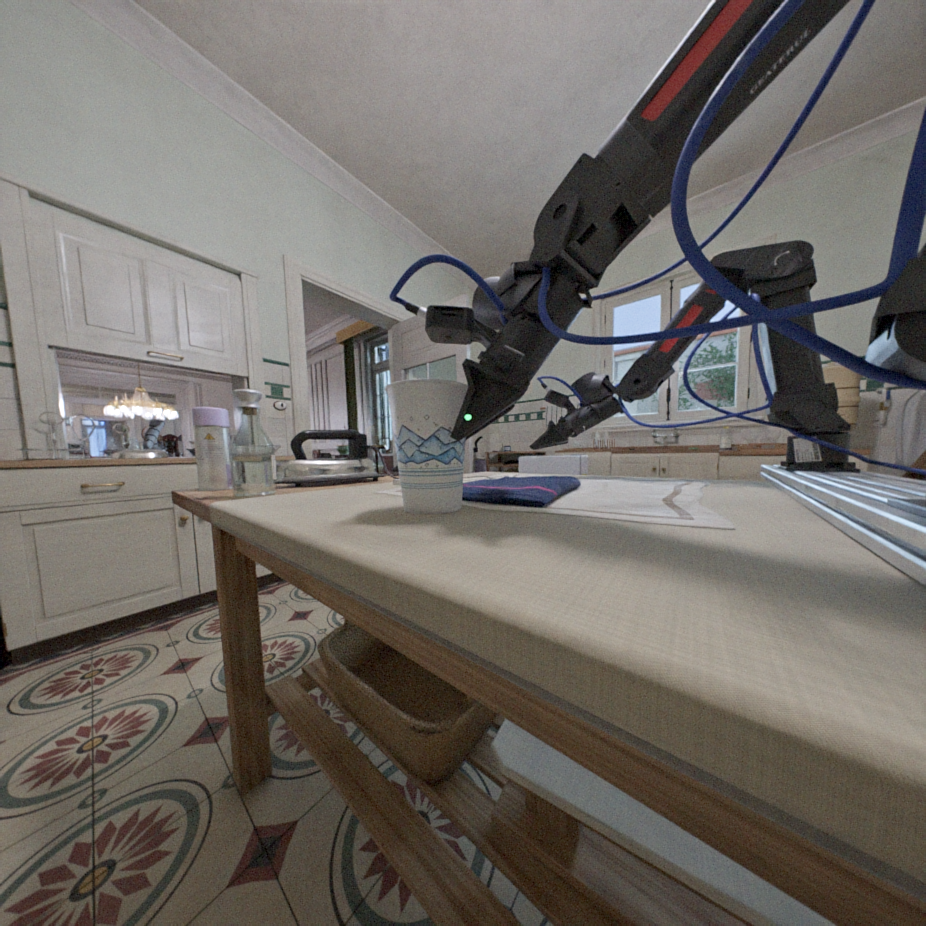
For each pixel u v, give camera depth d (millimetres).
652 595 123
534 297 272
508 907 479
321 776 678
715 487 458
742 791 74
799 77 1633
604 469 2545
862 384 2017
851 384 1699
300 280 2003
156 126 1470
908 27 1445
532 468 2039
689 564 155
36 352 1193
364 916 472
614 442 2770
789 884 128
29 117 1193
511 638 111
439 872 396
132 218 1416
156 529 1276
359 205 2338
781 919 287
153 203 1469
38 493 1039
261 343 1809
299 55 1510
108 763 715
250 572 640
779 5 160
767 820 74
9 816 612
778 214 2201
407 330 2658
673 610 111
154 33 1412
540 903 368
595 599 121
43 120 1219
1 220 1126
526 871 396
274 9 1353
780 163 2114
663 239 2635
